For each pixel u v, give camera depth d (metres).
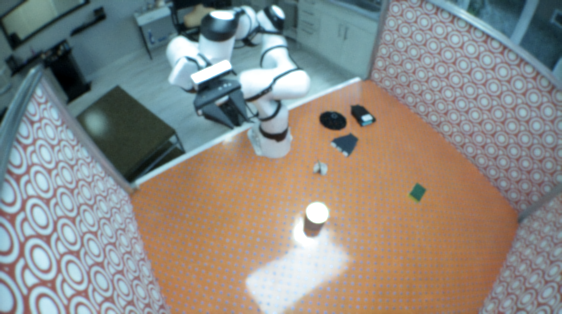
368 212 0.838
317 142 1.046
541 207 0.628
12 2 1.106
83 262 0.334
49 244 0.254
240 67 2.777
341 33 2.278
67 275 0.262
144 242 0.737
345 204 0.859
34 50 1.741
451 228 0.779
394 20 1.004
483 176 0.936
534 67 0.508
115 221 0.602
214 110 0.467
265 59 0.786
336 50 2.485
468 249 0.716
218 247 0.749
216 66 0.452
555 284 0.282
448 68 0.889
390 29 1.057
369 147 1.035
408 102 1.209
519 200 0.768
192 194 0.873
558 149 0.516
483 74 0.742
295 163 0.973
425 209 0.838
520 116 0.653
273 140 0.917
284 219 0.821
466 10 1.489
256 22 0.813
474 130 0.905
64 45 2.000
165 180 0.907
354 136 1.044
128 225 0.692
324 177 0.933
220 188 0.893
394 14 0.982
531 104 0.583
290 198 0.874
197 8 1.895
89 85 2.734
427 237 0.764
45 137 0.363
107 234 0.507
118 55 2.946
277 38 0.826
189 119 2.188
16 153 0.239
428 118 1.136
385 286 0.664
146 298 0.511
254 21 0.755
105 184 0.654
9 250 0.152
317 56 2.901
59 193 0.357
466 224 0.785
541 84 0.508
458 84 0.882
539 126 0.579
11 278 0.132
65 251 0.293
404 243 0.756
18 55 1.637
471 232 0.760
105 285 0.366
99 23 2.375
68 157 0.457
